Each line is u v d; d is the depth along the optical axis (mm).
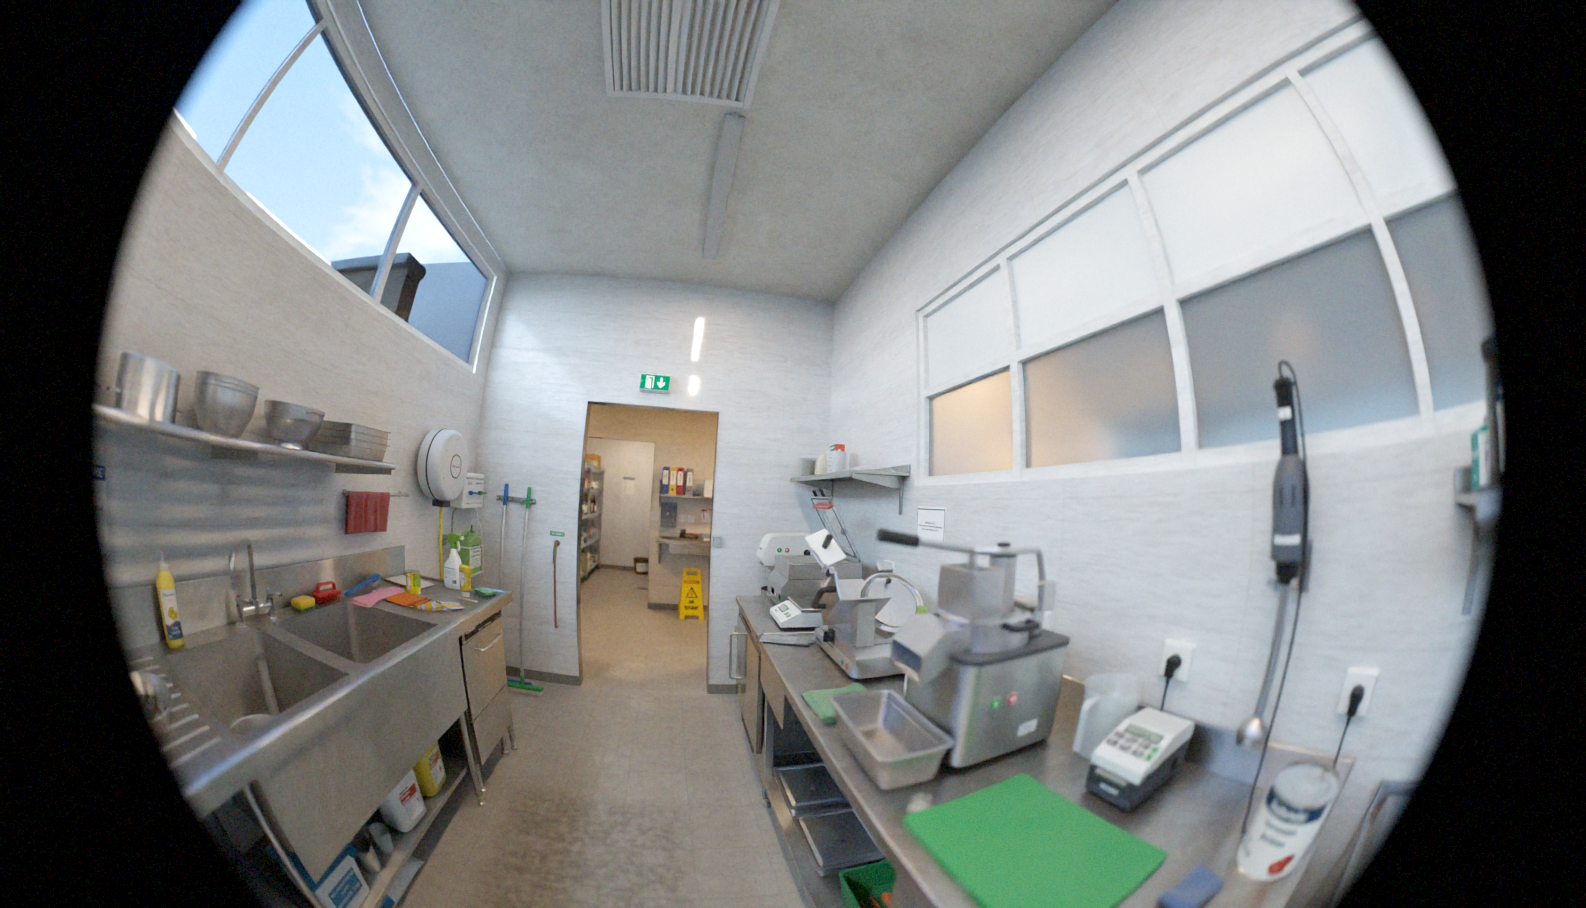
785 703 1289
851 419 2890
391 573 1500
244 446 441
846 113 1491
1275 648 393
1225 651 549
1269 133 388
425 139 1259
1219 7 301
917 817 574
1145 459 880
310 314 866
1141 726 564
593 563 6807
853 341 2952
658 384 2977
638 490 7498
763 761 1645
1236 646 525
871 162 1792
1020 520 1309
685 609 4782
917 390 2071
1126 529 899
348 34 408
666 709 2527
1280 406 455
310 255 793
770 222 2355
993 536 1434
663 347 3059
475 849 846
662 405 3018
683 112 1485
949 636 815
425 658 948
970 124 1447
